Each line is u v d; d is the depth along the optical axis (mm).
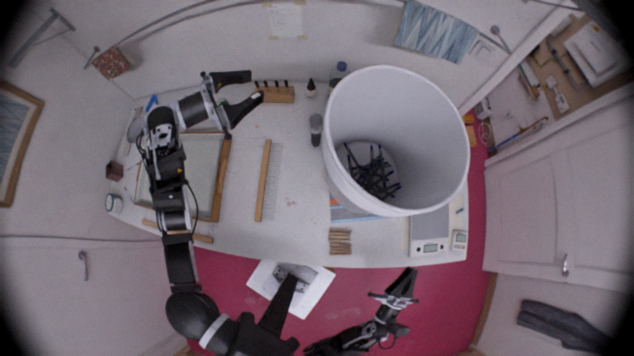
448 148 393
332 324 1299
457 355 1073
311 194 677
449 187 337
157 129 252
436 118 409
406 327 335
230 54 620
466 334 1165
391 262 622
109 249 674
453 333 1192
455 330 1199
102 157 622
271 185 685
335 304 1341
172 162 310
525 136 1027
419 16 295
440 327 1230
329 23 485
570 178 448
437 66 568
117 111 685
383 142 674
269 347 279
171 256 318
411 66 610
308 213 663
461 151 342
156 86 743
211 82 313
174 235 355
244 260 1422
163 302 1118
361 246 637
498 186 1310
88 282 427
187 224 376
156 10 317
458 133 351
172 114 288
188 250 349
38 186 206
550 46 440
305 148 713
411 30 342
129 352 501
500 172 1289
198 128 741
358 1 387
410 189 554
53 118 249
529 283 730
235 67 698
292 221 658
